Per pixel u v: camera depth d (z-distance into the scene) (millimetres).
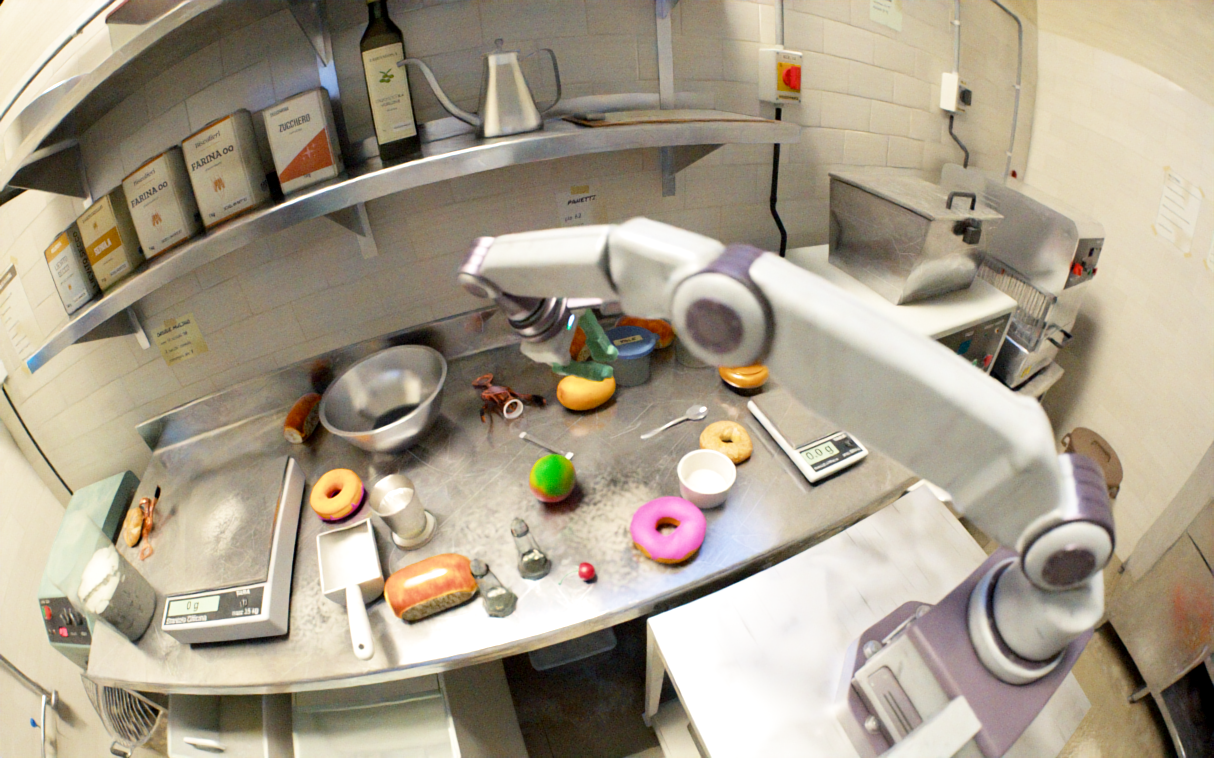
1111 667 709
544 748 1028
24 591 356
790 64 755
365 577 567
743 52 773
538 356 488
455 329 955
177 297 655
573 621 522
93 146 354
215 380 800
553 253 317
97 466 720
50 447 588
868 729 342
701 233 1036
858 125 960
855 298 242
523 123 590
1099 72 625
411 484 610
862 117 947
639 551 598
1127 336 977
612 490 684
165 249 475
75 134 288
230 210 503
